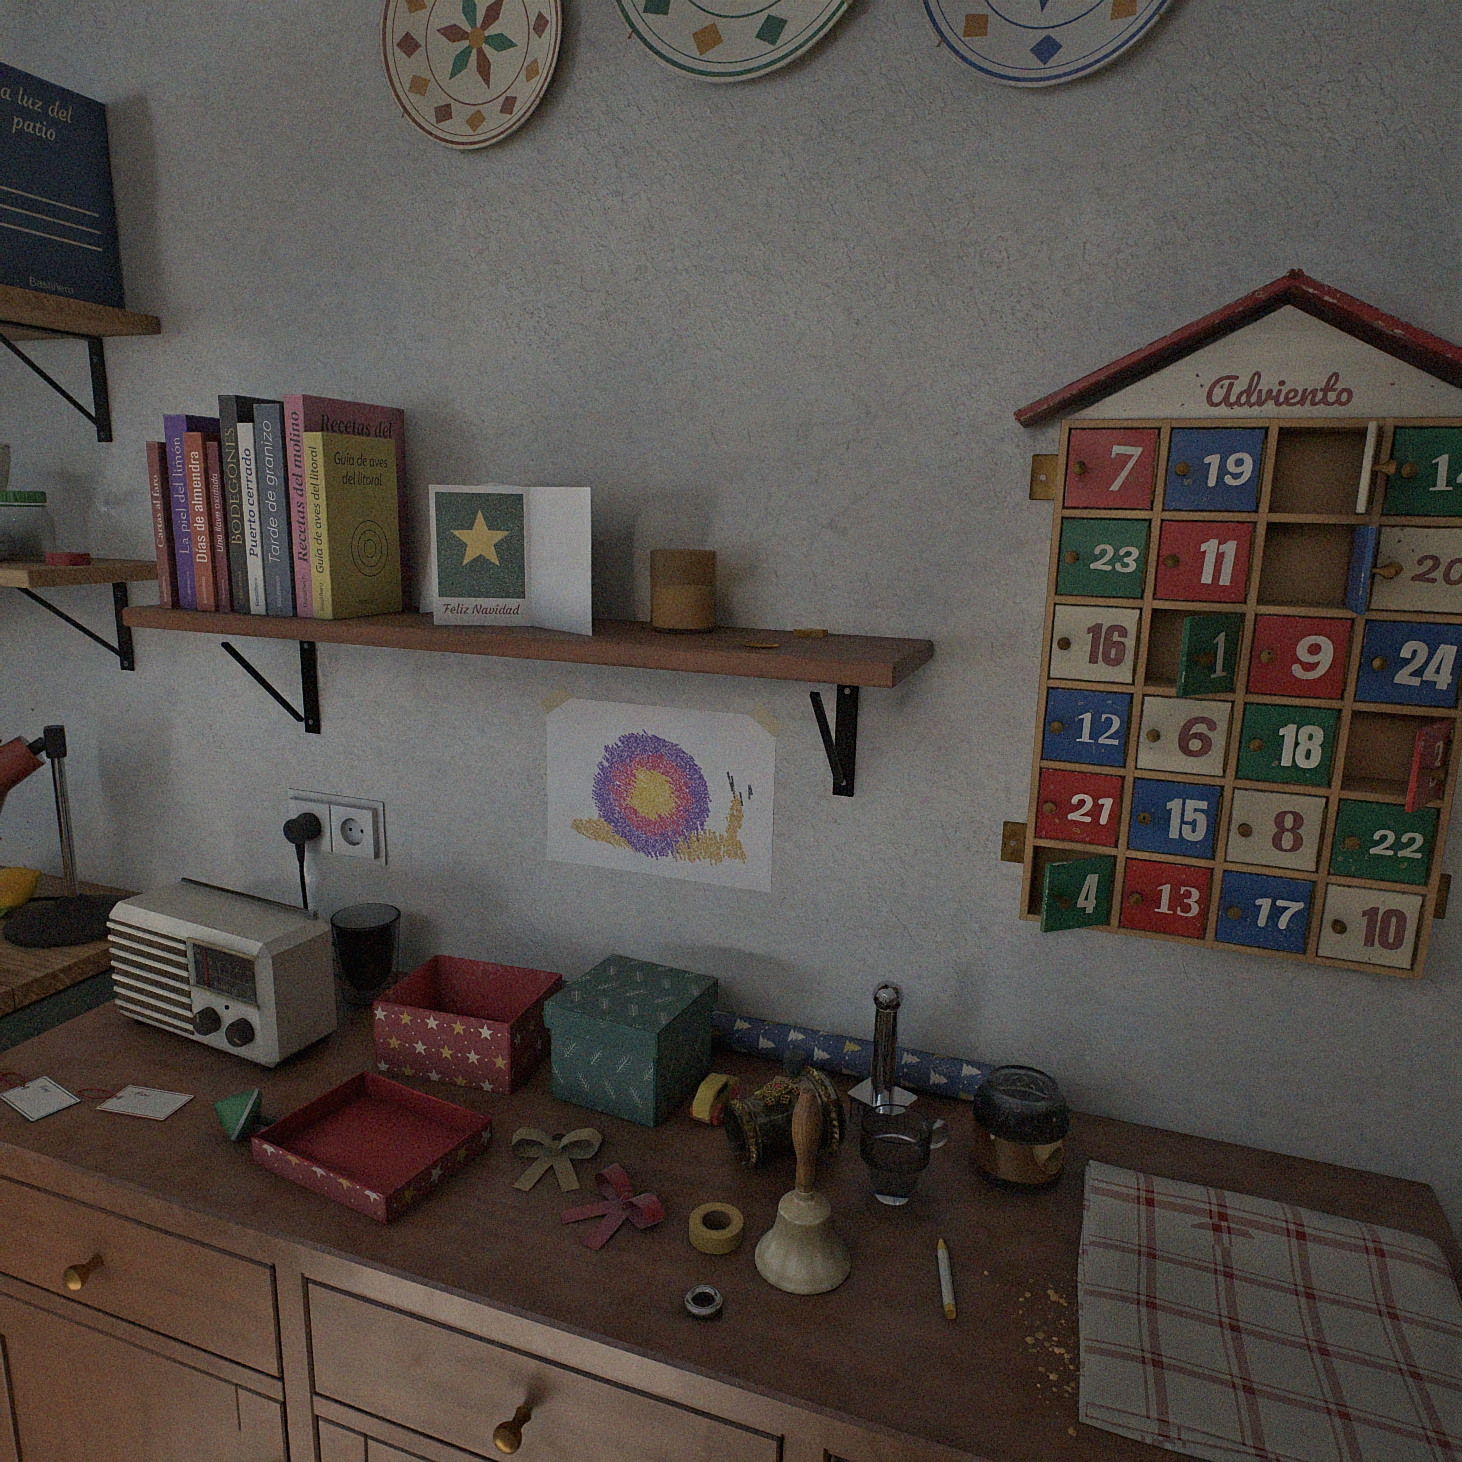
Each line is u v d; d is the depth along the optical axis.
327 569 1.121
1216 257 0.934
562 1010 1.081
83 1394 1.090
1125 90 0.934
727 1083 1.092
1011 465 1.027
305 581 1.141
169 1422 1.047
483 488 1.089
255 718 1.429
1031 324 0.997
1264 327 0.875
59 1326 1.070
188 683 1.459
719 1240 0.884
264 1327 0.958
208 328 1.333
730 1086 1.100
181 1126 1.049
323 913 1.452
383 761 1.366
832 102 1.022
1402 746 0.950
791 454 1.101
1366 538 0.815
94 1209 1.014
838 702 1.129
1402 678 0.884
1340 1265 0.876
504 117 1.126
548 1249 0.888
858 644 1.032
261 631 1.139
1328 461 0.928
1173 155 0.931
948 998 1.155
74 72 1.331
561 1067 1.102
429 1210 0.934
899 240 1.024
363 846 1.388
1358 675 0.897
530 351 1.184
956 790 1.108
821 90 1.023
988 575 1.055
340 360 1.274
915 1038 1.177
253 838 1.472
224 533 1.164
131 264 1.357
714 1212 0.919
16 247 1.232
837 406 1.075
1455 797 0.948
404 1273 0.858
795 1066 1.105
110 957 1.372
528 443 1.206
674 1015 1.069
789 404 1.092
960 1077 1.116
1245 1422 0.725
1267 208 0.914
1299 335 0.867
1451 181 0.866
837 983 1.198
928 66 0.986
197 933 1.156
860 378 1.062
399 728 1.347
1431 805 0.895
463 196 1.176
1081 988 1.101
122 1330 1.034
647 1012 1.074
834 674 0.922
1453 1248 0.916
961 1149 1.042
